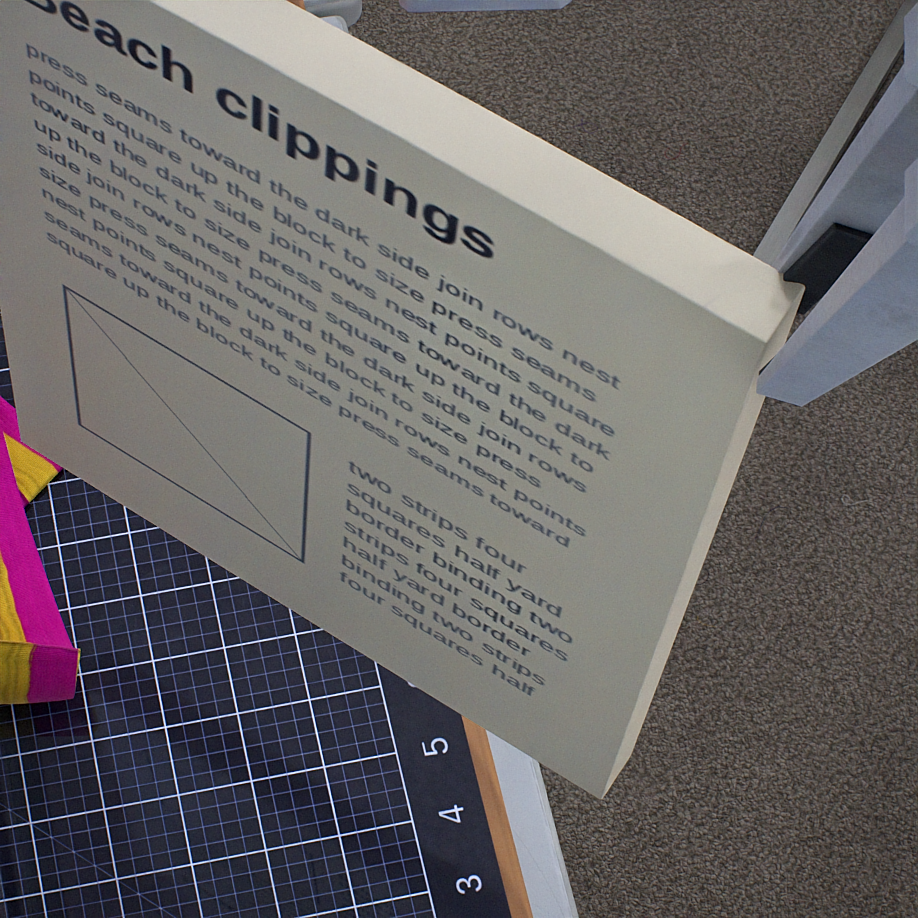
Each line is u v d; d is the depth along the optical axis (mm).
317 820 781
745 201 2103
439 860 777
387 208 512
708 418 504
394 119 492
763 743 1856
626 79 2161
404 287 533
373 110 492
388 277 534
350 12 1273
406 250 521
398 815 784
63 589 816
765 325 474
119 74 532
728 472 531
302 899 768
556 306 504
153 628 811
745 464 1975
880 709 1875
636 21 2194
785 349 465
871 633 1907
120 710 796
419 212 506
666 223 484
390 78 497
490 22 2184
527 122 2131
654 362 499
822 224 463
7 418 841
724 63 2176
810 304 486
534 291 504
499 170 487
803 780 1843
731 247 483
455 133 491
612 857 1804
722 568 1927
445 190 494
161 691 800
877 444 1991
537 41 2176
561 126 2131
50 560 821
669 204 2096
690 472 524
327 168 514
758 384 477
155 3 503
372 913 767
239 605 817
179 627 812
